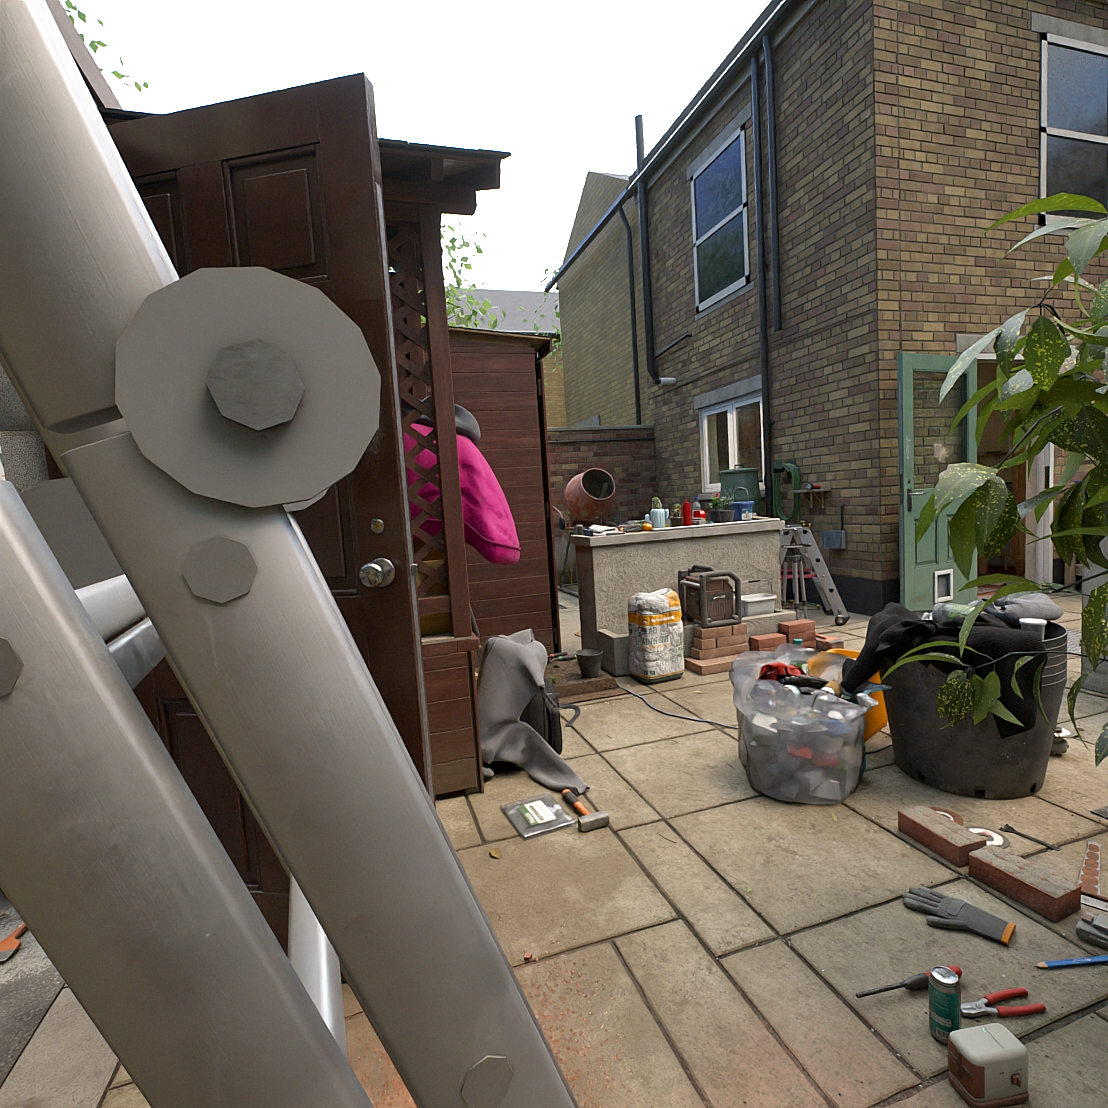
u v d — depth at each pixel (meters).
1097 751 1.096
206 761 1.452
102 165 0.219
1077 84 5.111
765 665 2.325
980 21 4.756
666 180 7.383
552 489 7.869
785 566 4.254
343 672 0.262
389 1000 0.279
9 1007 1.436
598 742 2.766
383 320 1.256
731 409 6.581
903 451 4.581
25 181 0.211
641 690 3.466
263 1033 0.258
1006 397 1.297
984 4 4.755
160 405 0.227
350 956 0.271
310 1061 0.267
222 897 0.250
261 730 0.251
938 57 4.655
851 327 4.898
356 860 0.269
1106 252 5.351
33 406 0.218
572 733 2.894
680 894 1.685
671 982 1.383
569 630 5.179
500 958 0.302
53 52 0.213
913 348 4.773
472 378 3.798
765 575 4.346
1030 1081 1.108
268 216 1.284
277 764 0.254
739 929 1.535
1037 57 4.956
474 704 2.315
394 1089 1.172
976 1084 1.054
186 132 1.292
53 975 1.531
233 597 0.243
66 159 0.215
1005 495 1.152
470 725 2.314
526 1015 0.309
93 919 0.232
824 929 1.518
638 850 1.906
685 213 7.042
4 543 0.215
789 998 1.319
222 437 0.236
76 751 0.227
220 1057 0.252
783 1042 1.221
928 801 2.081
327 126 1.235
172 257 1.334
